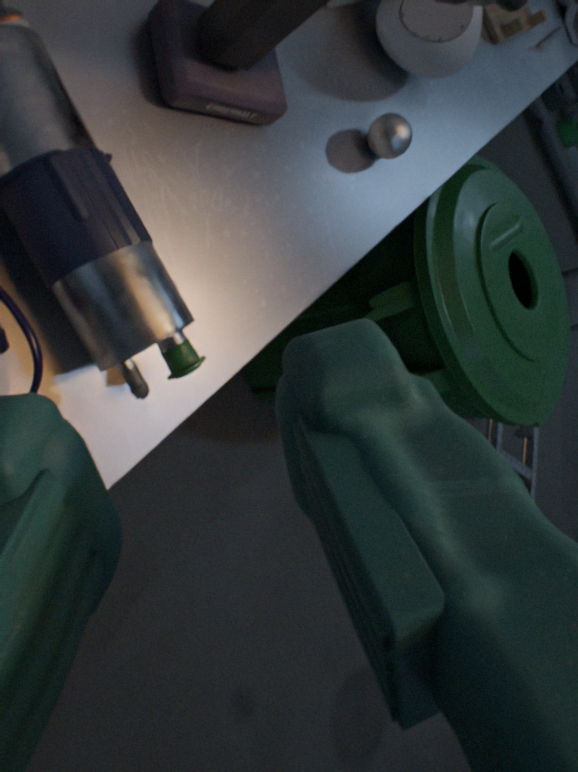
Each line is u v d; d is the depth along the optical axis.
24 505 0.057
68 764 0.926
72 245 0.217
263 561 1.309
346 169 0.455
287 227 0.385
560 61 1.075
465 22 0.483
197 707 1.089
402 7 0.479
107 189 0.231
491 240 0.995
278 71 0.374
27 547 0.054
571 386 3.002
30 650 0.053
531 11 1.015
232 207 0.352
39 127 0.218
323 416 0.061
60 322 0.256
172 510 1.175
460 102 0.659
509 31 0.802
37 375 0.211
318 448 0.060
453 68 0.524
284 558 1.355
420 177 0.544
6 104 0.214
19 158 0.215
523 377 0.956
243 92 0.343
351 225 0.441
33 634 0.053
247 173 0.369
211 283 0.325
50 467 0.063
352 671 1.414
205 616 1.163
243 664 1.193
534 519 0.050
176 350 0.254
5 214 0.249
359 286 1.001
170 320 0.232
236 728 1.139
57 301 0.258
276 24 0.296
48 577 0.057
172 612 1.112
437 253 0.889
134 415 0.272
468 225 0.947
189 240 0.321
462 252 0.906
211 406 1.308
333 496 0.054
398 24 0.485
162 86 0.323
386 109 0.526
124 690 0.997
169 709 1.048
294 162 0.408
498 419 0.942
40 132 0.218
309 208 0.408
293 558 1.375
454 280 0.874
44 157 0.213
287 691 1.254
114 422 0.263
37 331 0.248
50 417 0.066
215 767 1.092
